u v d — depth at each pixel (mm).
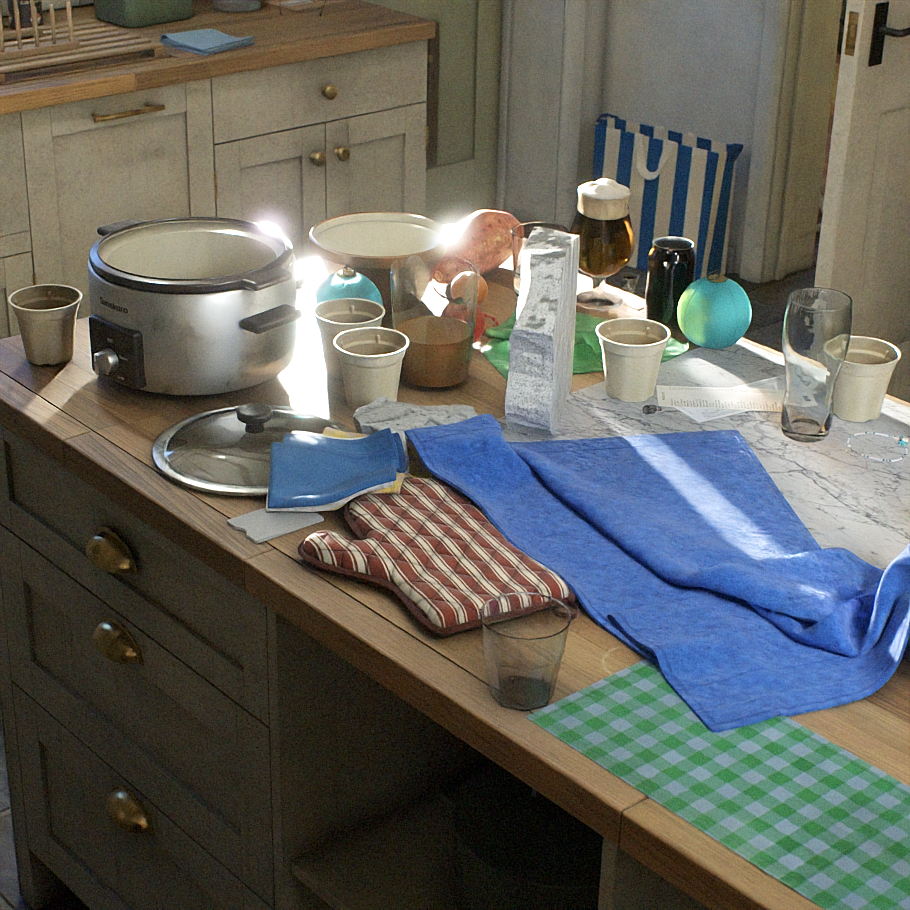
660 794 1550
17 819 2702
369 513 1949
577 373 2365
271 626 1958
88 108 3721
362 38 4103
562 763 1588
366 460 2085
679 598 1826
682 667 1719
